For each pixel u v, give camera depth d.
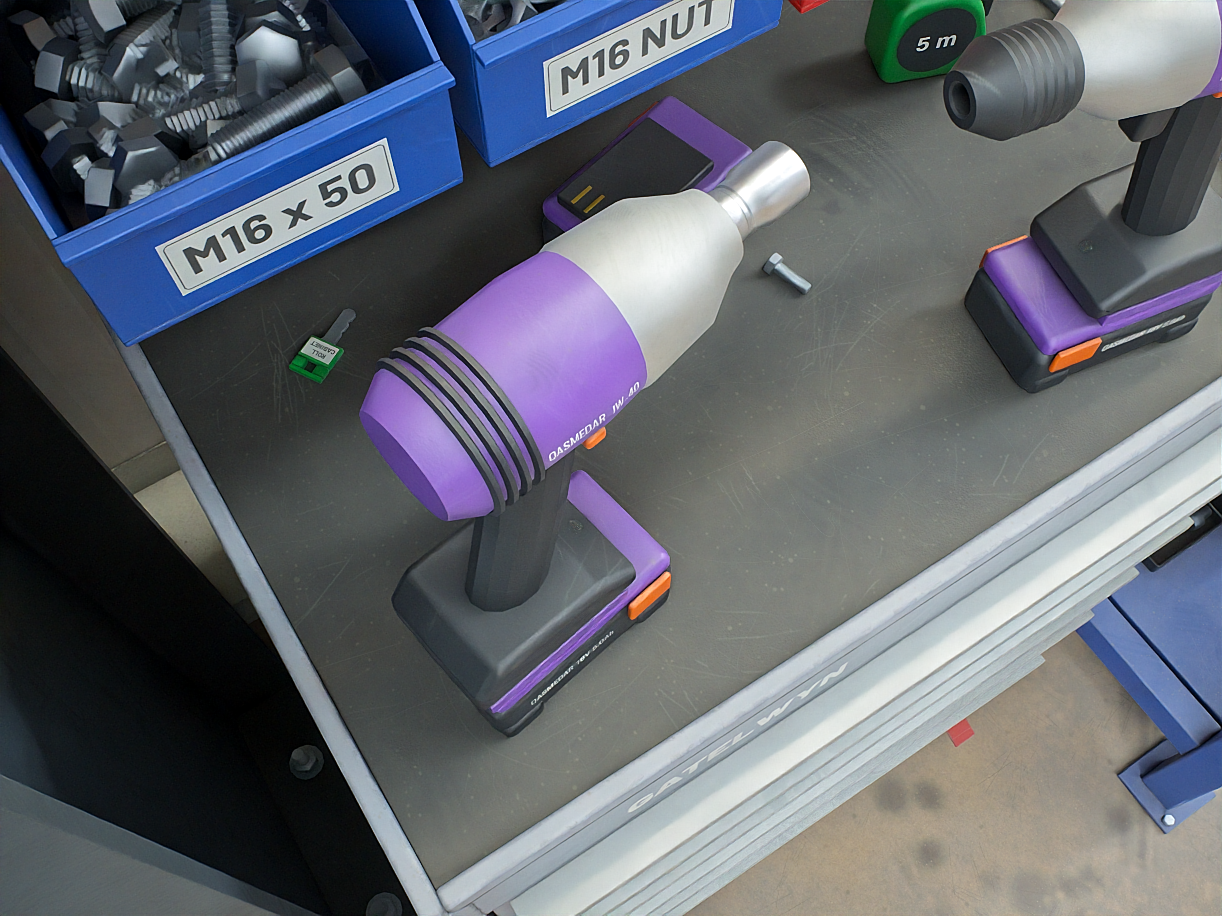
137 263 0.422
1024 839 1.526
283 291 0.737
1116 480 0.702
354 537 0.661
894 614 0.631
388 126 0.439
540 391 0.390
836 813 1.542
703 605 0.642
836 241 0.750
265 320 0.727
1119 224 0.640
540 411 0.391
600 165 0.700
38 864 0.437
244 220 0.435
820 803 1.067
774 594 0.644
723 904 1.493
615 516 0.606
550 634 0.540
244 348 0.718
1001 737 1.585
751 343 0.717
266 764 1.538
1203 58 0.468
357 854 1.486
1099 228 0.643
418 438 0.381
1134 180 0.606
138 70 0.471
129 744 0.978
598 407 0.406
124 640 1.182
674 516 0.665
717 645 0.631
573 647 0.580
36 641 0.885
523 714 0.595
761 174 0.444
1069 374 0.705
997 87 0.462
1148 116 0.535
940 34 0.771
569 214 0.694
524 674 0.550
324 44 0.486
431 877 0.580
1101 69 0.470
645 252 0.408
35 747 0.752
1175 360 0.709
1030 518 0.654
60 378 1.210
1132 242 0.634
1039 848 1.520
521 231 0.756
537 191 0.770
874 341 0.716
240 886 0.639
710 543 0.658
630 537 0.601
